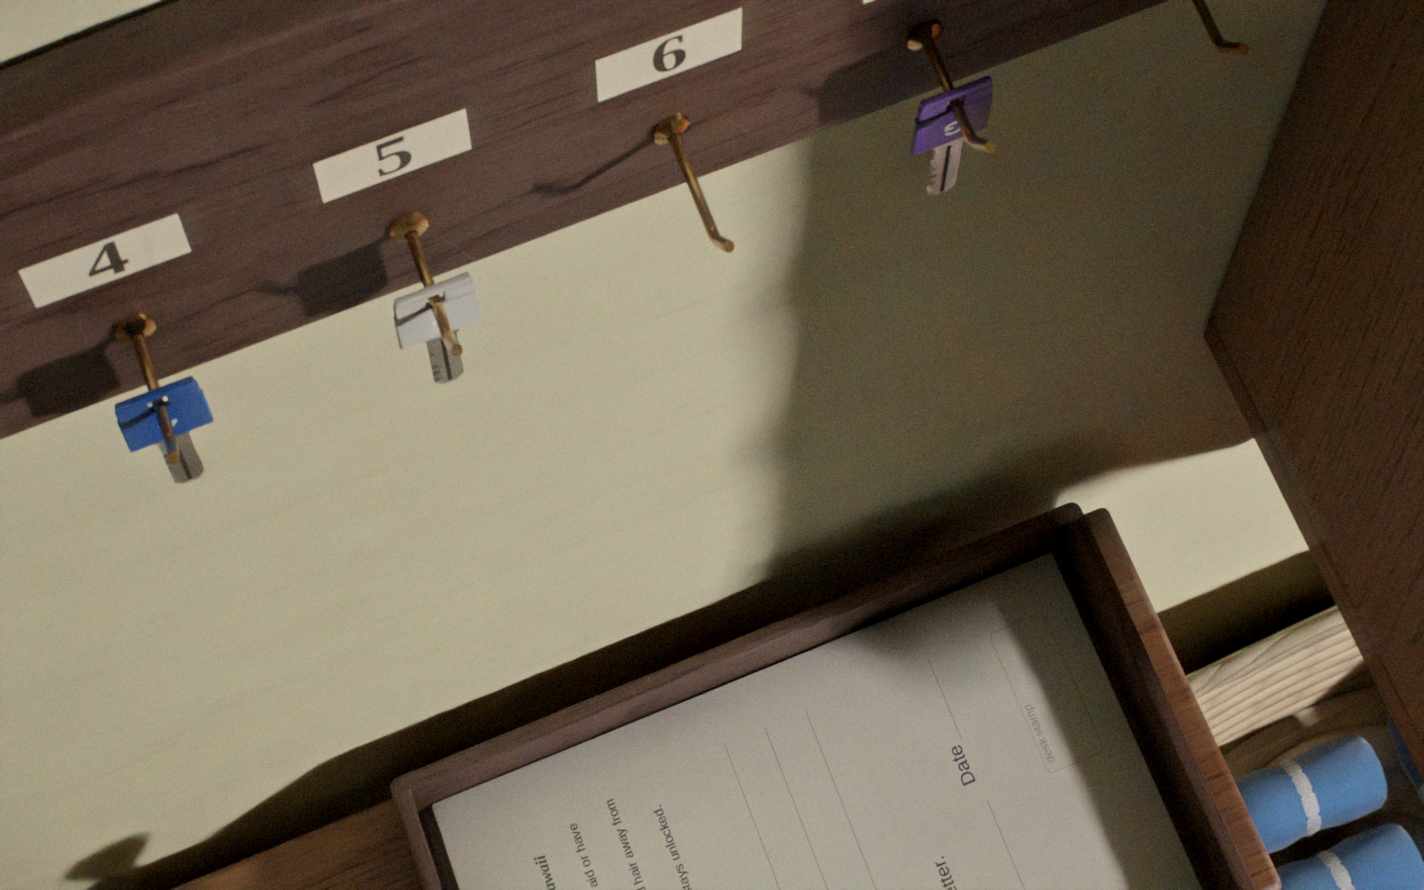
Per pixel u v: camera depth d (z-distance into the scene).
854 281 0.852
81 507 0.769
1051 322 0.948
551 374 0.820
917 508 1.055
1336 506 0.937
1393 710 0.947
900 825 1.027
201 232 0.634
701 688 1.045
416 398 0.797
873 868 1.020
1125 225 0.901
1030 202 0.855
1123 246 0.916
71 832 0.982
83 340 0.654
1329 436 0.922
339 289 0.684
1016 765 1.037
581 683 1.069
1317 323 0.900
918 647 1.057
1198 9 0.697
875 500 1.028
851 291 0.857
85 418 0.727
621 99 0.660
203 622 0.871
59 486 0.753
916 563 1.112
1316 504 0.955
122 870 1.037
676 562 0.998
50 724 0.891
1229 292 0.970
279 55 0.586
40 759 0.913
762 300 0.836
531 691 1.054
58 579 0.802
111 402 0.725
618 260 0.774
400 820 1.039
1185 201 0.905
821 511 1.015
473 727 1.062
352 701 0.985
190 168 0.609
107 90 0.575
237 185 0.623
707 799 1.031
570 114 0.656
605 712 1.023
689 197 0.759
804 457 0.961
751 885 1.018
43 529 0.771
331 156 0.629
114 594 0.827
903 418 0.968
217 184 0.619
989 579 1.069
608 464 0.896
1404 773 1.362
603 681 1.078
